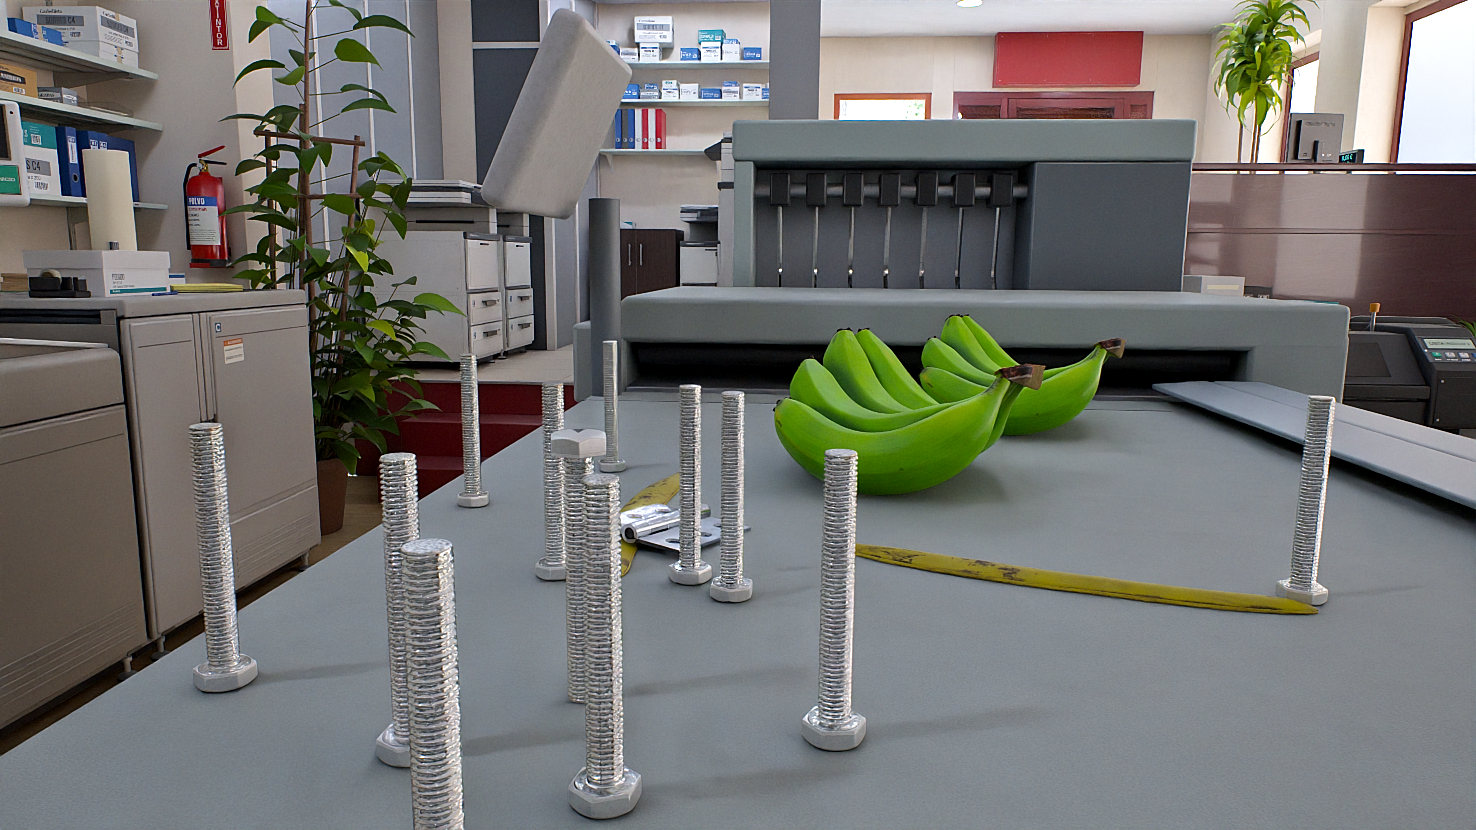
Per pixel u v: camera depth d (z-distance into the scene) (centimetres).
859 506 56.2
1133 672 33.7
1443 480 56.1
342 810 24.8
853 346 71.6
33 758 27.3
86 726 29.1
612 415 64.2
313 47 502.5
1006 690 32.2
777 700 31.3
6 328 270.6
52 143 363.7
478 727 29.3
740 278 150.9
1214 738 29.0
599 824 24.3
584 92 85.8
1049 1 793.0
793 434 61.1
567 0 721.1
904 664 34.2
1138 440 78.0
